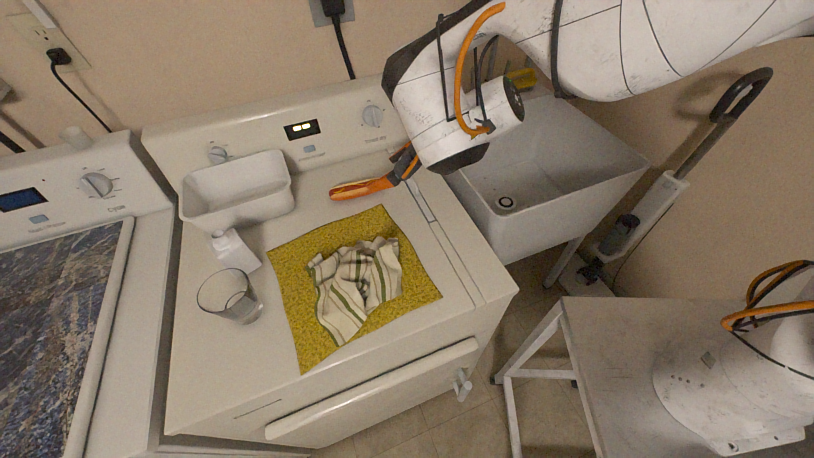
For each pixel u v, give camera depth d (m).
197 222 0.672
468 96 0.452
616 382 0.565
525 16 0.255
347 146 0.874
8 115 0.735
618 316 0.641
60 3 0.636
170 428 0.494
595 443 0.538
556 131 1.226
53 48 0.676
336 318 0.568
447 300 0.612
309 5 0.795
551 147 1.275
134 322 0.609
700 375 0.480
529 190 1.300
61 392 0.513
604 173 1.077
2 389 0.519
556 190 1.294
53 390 0.515
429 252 0.685
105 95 0.775
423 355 0.732
